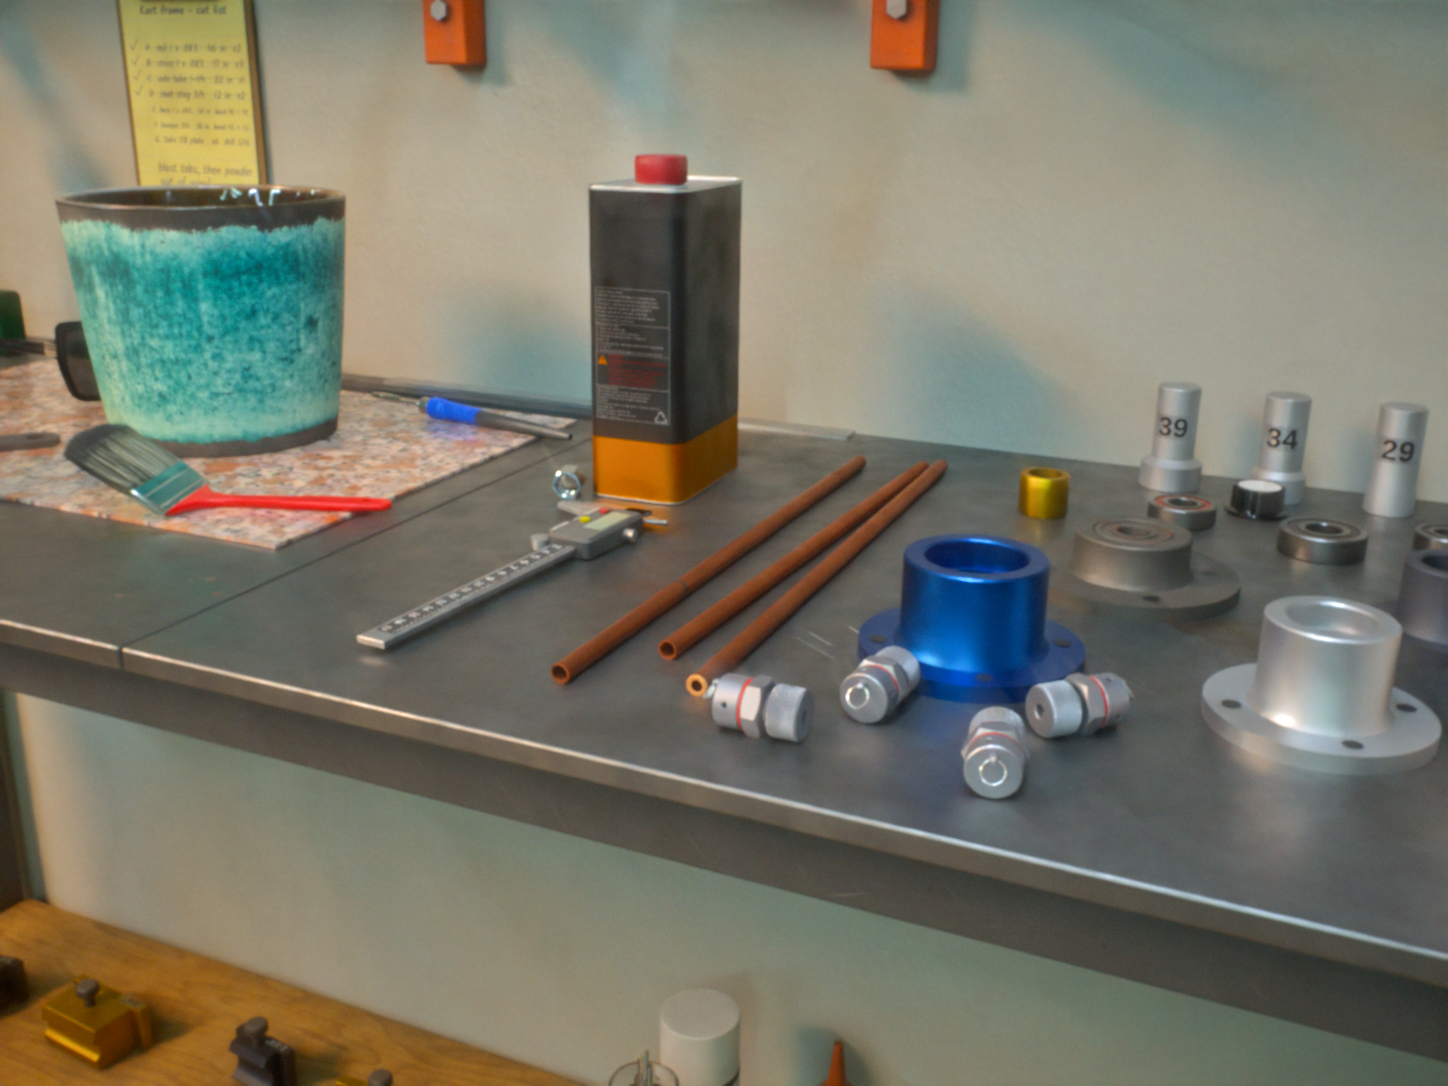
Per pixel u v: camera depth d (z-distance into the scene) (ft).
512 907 4.528
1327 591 2.458
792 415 3.633
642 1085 3.496
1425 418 2.819
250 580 2.452
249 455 3.201
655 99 3.549
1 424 3.448
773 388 3.634
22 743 5.353
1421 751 1.828
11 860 5.430
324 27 3.900
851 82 3.329
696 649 2.181
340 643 2.189
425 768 2.124
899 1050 4.048
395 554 2.591
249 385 3.132
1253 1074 3.606
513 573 2.426
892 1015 4.024
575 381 3.879
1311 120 2.948
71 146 4.411
